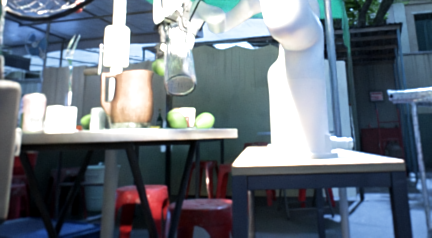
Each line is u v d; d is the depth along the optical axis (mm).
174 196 5484
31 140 1027
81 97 6132
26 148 1241
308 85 881
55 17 682
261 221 3783
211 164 4876
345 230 2403
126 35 1493
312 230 3379
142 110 1271
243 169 727
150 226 1233
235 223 705
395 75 9451
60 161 2918
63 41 7800
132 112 1256
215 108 5561
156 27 1290
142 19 6698
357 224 3552
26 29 7177
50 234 1333
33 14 6386
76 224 2160
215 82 5650
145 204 1213
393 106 9403
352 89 5105
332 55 2670
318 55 918
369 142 8890
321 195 1681
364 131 8969
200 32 7091
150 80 1340
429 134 9075
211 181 4790
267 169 726
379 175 721
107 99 6042
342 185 718
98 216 4249
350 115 9272
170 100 5777
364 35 7806
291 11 853
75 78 6238
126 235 2570
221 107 5548
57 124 1269
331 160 783
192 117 1571
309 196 5194
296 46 901
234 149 5355
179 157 5522
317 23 914
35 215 4405
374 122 9423
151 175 5582
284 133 885
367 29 7319
